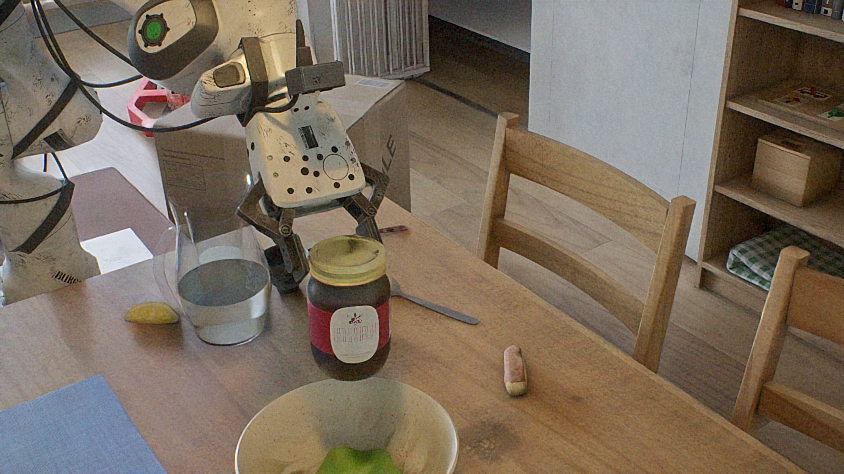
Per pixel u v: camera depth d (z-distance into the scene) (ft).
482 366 3.731
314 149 3.012
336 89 8.595
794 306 3.627
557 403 3.522
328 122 3.069
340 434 3.283
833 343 7.685
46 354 3.885
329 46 13.150
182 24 3.049
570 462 3.248
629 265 9.045
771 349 3.708
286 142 2.983
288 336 3.947
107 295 4.265
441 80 13.612
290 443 3.214
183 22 3.049
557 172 4.676
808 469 6.610
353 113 8.072
